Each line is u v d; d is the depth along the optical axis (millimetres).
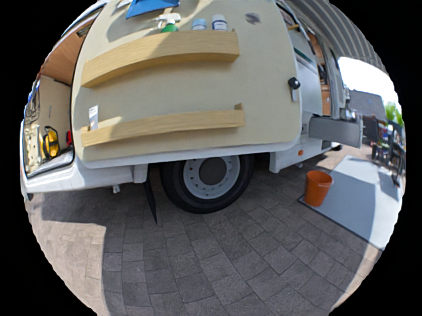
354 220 511
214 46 284
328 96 1414
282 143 505
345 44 706
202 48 282
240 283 425
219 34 272
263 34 334
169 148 418
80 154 356
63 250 252
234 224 870
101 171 471
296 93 424
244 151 488
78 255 335
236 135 439
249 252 618
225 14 290
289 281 359
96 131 295
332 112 1410
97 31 187
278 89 412
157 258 575
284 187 1278
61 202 804
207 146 435
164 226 858
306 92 959
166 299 319
